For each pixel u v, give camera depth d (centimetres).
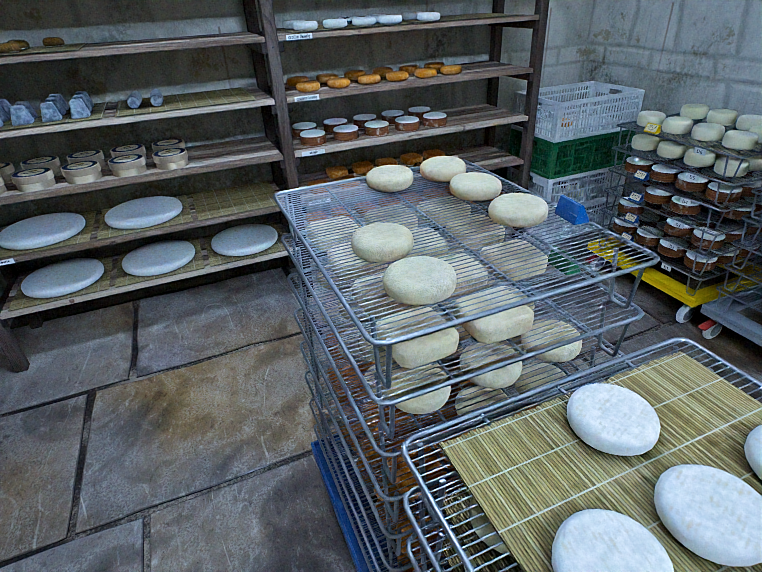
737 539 45.7
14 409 199.3
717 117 220.7
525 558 48.3
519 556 48.5
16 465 174.7
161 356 224.4
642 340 218.6
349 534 131.0
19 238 203.5
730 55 230.9
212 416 190.8
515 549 49.1
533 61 249.0
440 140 297.8
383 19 218.2
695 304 216.4
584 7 294.0
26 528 153.3
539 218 87.8
